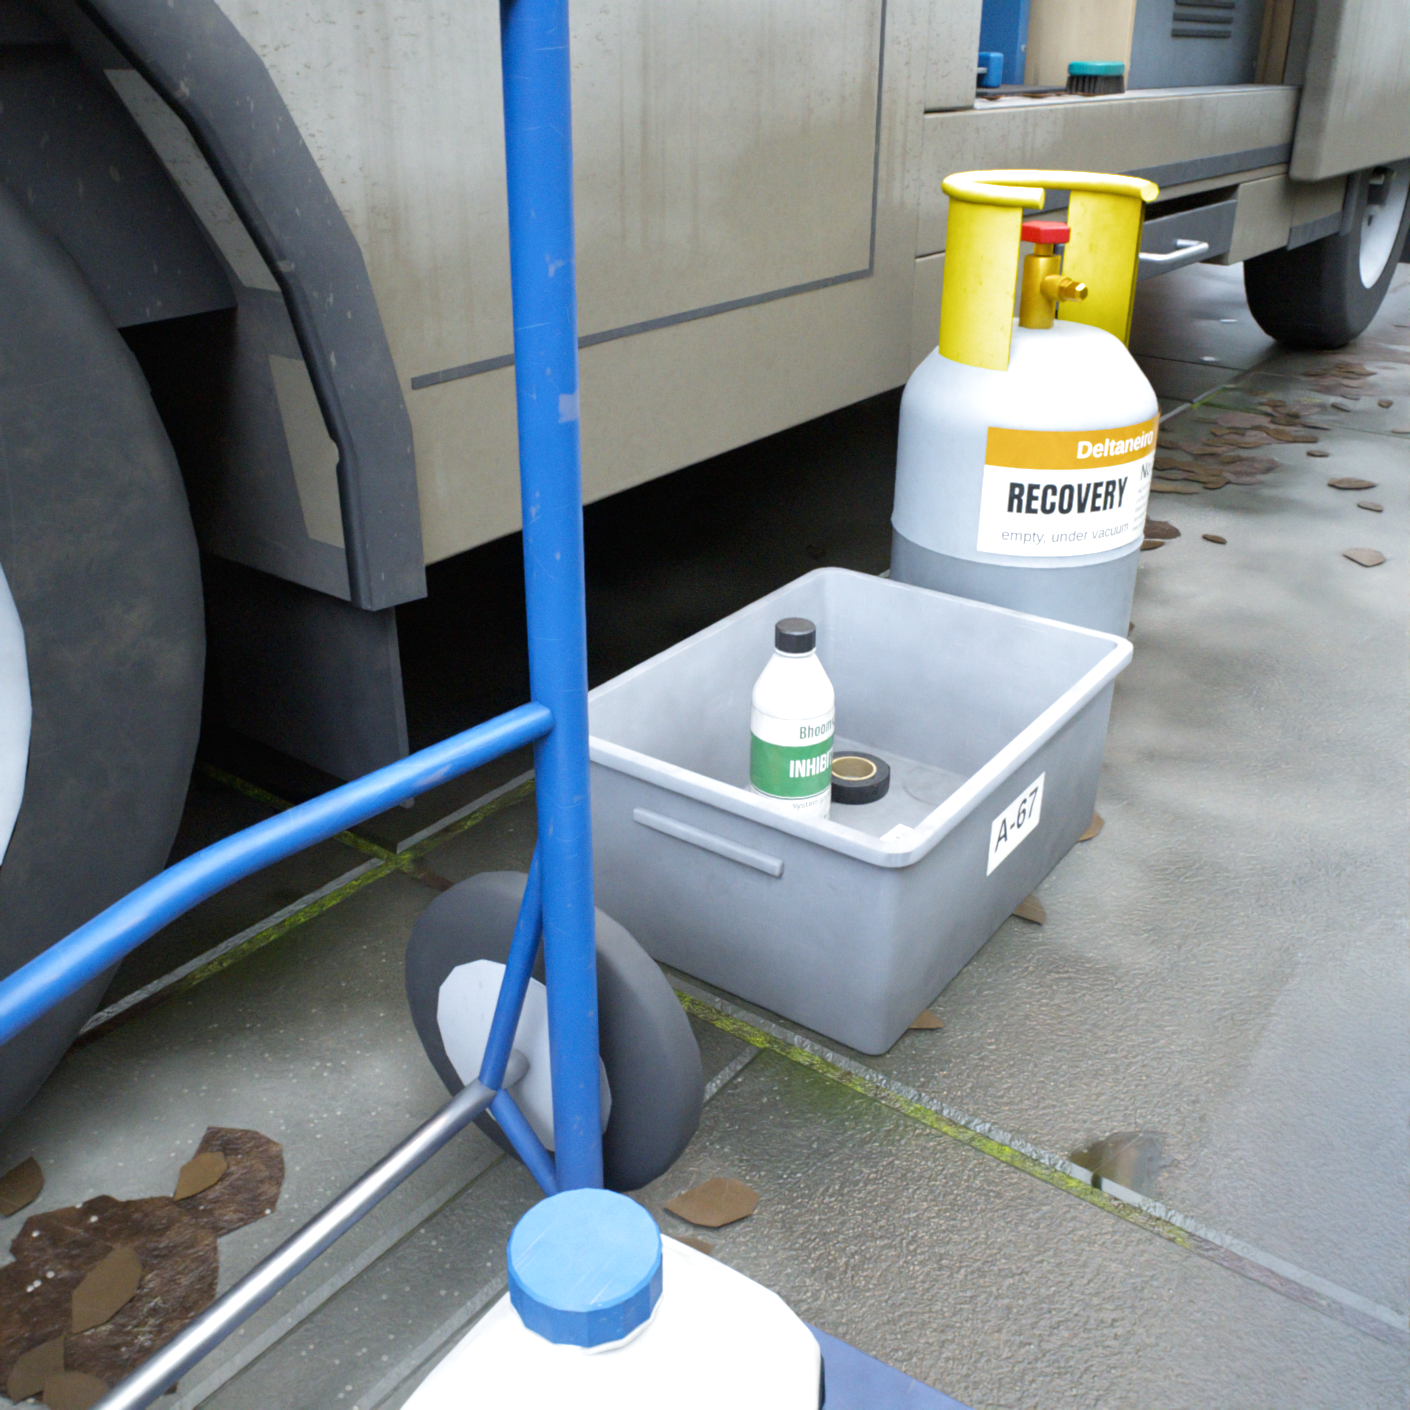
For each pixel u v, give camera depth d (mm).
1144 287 3670
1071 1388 686
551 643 575
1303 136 2120
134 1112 860
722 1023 950
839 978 900
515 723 577
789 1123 857
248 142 693
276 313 775
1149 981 985
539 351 522
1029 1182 812
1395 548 1818
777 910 910
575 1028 666
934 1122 864
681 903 964
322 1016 947
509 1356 417
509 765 1270
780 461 2160
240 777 1256
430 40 780
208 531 932
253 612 974
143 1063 901
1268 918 1055
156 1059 905
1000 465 1159
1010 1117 861
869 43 1135
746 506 1957
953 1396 682
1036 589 1200
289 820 503
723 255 1053
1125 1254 763
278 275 742
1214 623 1582
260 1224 779
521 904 659
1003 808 971
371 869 1121
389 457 825
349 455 806
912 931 889
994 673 1186
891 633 1235
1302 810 1202
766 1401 454
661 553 1781
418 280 821
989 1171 820
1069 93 1617
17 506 673
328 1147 835
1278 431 2337
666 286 1008
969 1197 802
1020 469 1155
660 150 963
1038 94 1523
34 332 657
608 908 1014
